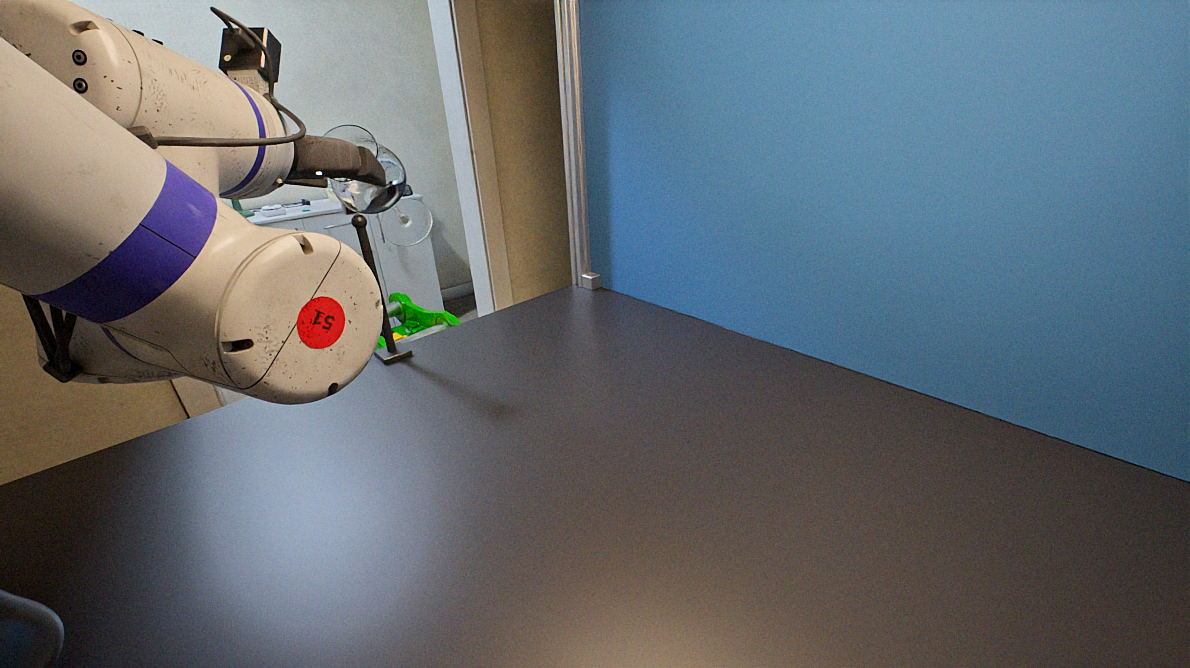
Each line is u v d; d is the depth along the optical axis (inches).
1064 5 22.67
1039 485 25.16
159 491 27.38
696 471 27.09
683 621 19.47
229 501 26.46
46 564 23.21
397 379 37.44
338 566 22.45
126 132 8.84
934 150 28.05
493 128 67.64
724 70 35.51
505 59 65.66
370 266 37.26
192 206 9.41
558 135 74.53
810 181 33.68
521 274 78.28
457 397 34.83
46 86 7.63
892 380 34.10
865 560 21.62
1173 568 20.68
